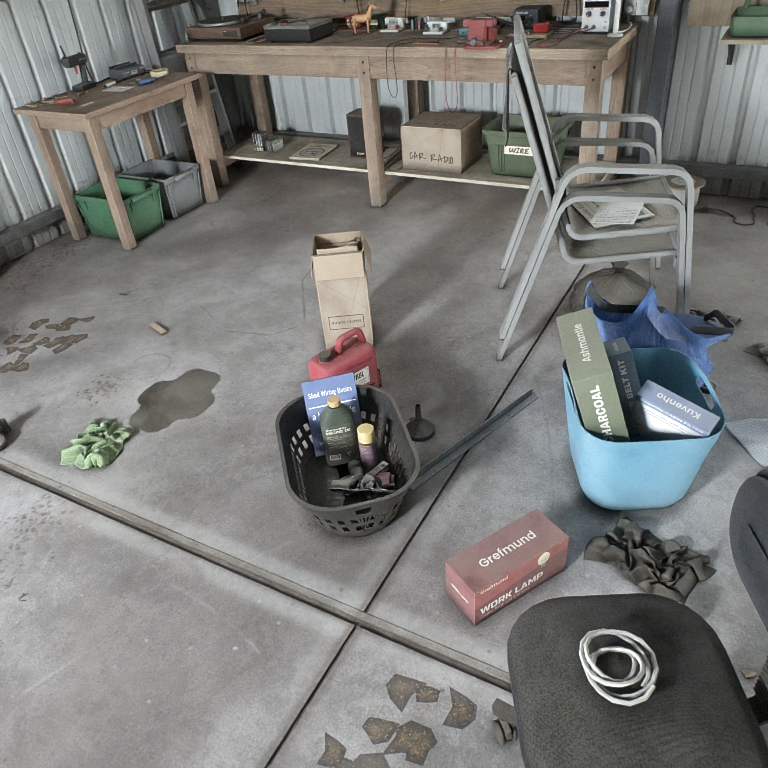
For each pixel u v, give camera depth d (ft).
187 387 8.628
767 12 9.765
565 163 12.303
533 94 6.824
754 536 3.415
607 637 3.915
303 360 8.911
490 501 6.623
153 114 14.584
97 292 11.038
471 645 5.393
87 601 6.053
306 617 5.731
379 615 5.687
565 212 7.490
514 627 4.101
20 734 5.104
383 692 5.138
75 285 11.320
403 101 14.037
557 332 8.947
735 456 6.837
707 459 6.836
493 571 5.433
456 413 7.761
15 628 5.882
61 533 6.753
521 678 3.814
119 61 13.469
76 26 12.597
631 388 6.334
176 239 12.540
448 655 5.345
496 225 11.854
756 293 9.322
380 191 12.801
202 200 14.094
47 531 6.791
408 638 5.496
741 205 11.687
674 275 9.913
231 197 14.093
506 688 5.107
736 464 6.746
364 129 12.218
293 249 11.750
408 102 13.433
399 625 5.594
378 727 4.926
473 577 5.403
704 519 6.221
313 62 11.982
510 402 7.841
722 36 10.818
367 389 7.252
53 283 11.455
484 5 12.048
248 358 9.061
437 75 11.045
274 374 8.705
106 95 11.722
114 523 6.804
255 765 4.780
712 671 3.723
